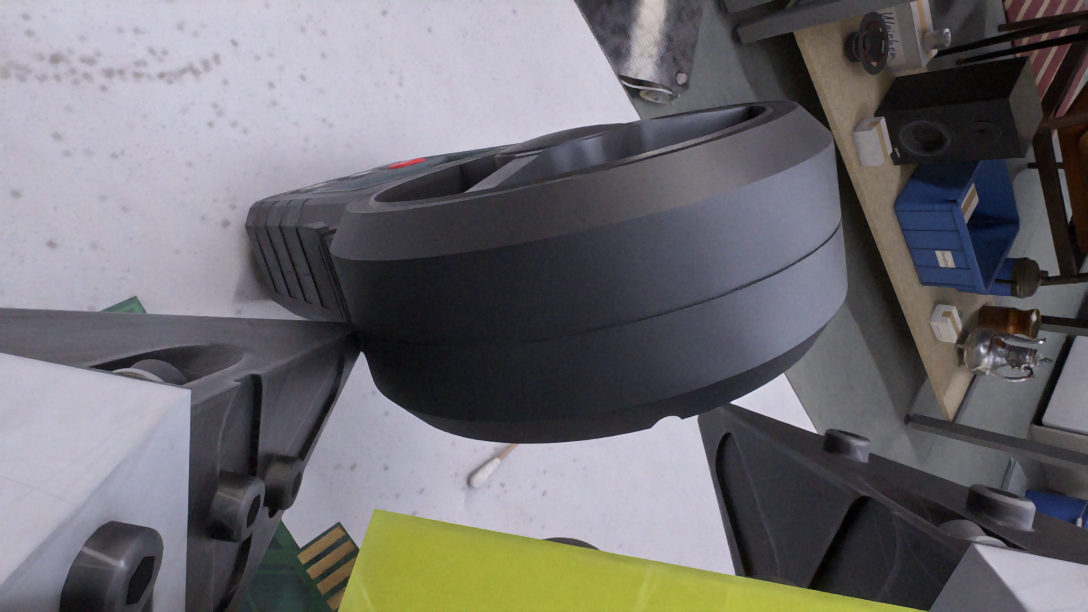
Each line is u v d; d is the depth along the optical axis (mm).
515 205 76
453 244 78
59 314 70
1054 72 2810
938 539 57
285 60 200
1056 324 2214
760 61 1607
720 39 1511
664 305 77
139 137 179
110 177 176
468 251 77
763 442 92
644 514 319
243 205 197
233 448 62
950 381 2141
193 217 189
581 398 80
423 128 229
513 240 75
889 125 1683
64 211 171
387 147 222
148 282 184
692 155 77
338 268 98
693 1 1270
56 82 167
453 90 235
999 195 1887
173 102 183
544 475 278
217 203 192
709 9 1479
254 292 201
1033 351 1996
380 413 230
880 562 64
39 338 59
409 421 237
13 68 162
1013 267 1949
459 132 238
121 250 179
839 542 71
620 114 284
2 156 162
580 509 293
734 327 80
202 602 60
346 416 223
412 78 225
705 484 345
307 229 125
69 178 171
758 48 1597
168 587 52
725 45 1523
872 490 71
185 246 188
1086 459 1878
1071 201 2151
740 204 77
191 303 191
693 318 78
